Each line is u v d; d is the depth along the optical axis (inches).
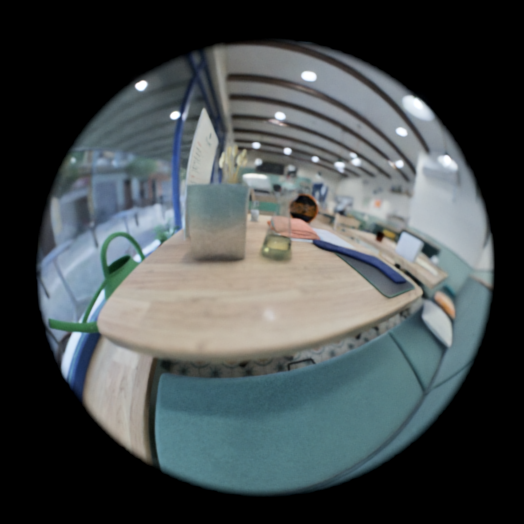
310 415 7.03
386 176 116.22
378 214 156.47
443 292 28.10
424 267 16.47
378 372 9.76
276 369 25.44
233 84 28.26
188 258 8.25
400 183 103.05
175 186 31.50
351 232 30.31
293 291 6.63
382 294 6.97
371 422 4.45
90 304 5.08
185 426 4.64
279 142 132.32
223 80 19.37
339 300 6.30
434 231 41.91
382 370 9.83
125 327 3.11
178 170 29.48
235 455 3.20
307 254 11.15
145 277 5.83
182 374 20.34
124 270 10.03
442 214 31.67
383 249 21.00
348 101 28.61
